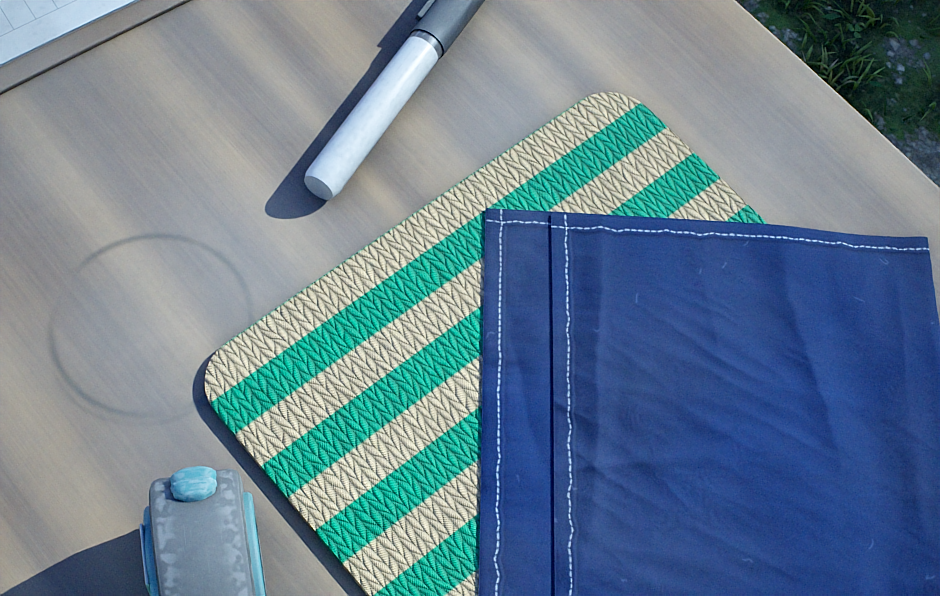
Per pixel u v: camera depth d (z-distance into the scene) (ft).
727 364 2.007
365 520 1.887
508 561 1.872
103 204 2.075
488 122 2.175
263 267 2.048
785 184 2.164
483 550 1.876
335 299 2.019
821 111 2.226
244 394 1.950
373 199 2.106
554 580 1.865
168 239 2.057
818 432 1.973
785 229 2.107
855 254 2.108
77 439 1.922
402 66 2.141
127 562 1.856
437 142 2.154
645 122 2.178
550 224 2.087
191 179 2.101
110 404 1.946
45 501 1.882
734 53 2.262
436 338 2.003
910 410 1.996
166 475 1.909
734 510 1.917
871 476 1.950
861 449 1.966
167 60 2.188
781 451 1.957
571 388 1.977
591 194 2.117
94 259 2.036
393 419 1.949
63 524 1.871
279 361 1.974
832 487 1.940
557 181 2.123
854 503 1.932
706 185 2.137
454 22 2.190
